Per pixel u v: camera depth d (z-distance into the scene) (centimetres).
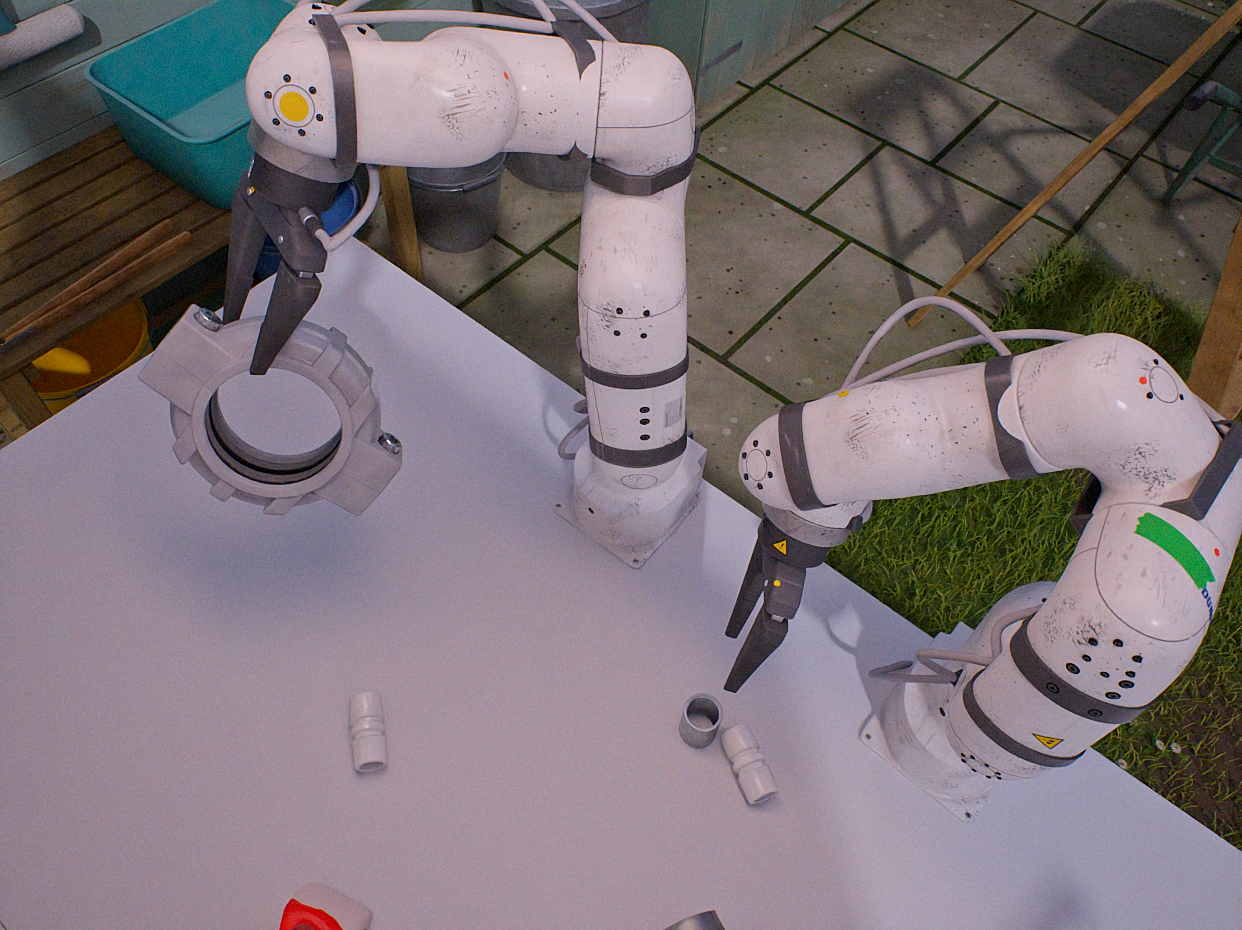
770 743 95.4
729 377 231.0
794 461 68.0
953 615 194.5
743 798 92.1
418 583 104.3
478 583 104.6
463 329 126.4
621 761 93.8
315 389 119.5
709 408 225.1
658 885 87.2
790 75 307.0
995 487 215.1
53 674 96.6
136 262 165.5
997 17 333.2
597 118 65.4
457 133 61.1
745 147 284.0
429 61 59.5
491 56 61.7
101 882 85.4
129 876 85.8
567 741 94.7
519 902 85.9
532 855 88.3
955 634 94.9
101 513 107.8
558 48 64.5
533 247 255.0
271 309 72.5
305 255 68.9
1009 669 61.0
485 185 235.7
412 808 90.3
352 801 90.5
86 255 169.4
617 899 86.4
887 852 89.7
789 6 294.5
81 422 115.1
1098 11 338.6
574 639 101.1
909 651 101.9
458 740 94.3
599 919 85.4
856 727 96.7
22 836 87.4
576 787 92.1
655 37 278.3
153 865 86.5
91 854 86.8
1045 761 64.0
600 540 107.3
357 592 103.3
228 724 94.3
